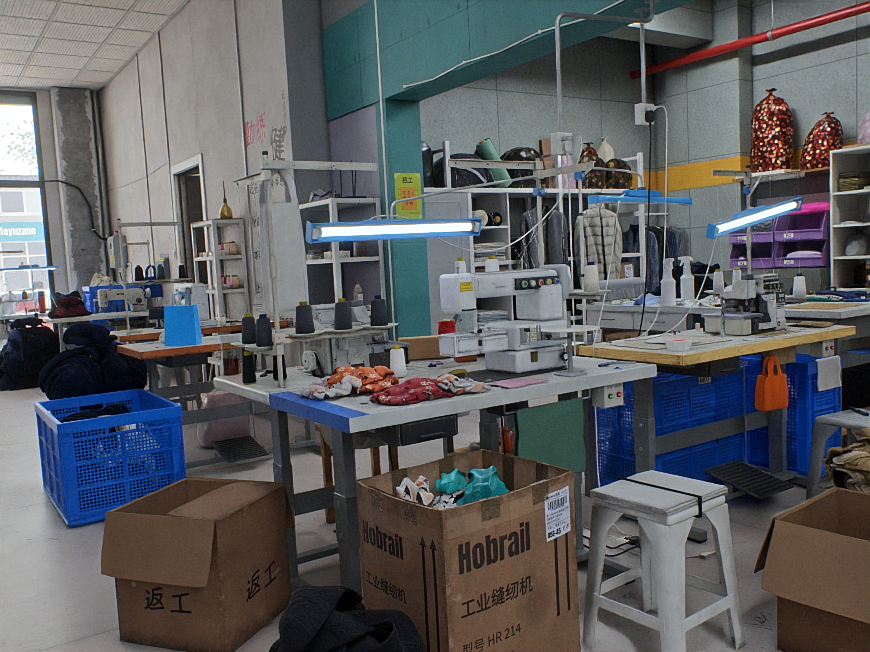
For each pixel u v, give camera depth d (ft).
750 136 22.191
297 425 18.849
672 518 6.864
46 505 13.293
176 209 26.389
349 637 4.831
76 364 14.969
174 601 7.871
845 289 19.182
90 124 33.872
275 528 8.603
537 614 6.408
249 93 20.122
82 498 12.331
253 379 9.021
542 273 8.882
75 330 15.390
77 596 9.437
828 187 20.621
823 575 6.751
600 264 21.577
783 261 20.376
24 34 25.838
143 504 8.587
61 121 33.240
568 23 11.806
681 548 6.928
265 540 8.411
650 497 7.154
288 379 9.254
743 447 12.687
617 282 17.800
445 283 8.392
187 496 9.276
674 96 23.610
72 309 26.386
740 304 11.823
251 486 8.747
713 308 14.701
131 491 12.557
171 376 28.801
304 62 18.364
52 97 33.137
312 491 9.358
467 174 19.500
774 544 7.148
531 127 22.278
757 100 22.076
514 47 12.925
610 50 23.857
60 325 26.617
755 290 11.596
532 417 7.988
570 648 6.709
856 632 6.729
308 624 4.715
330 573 9.733
